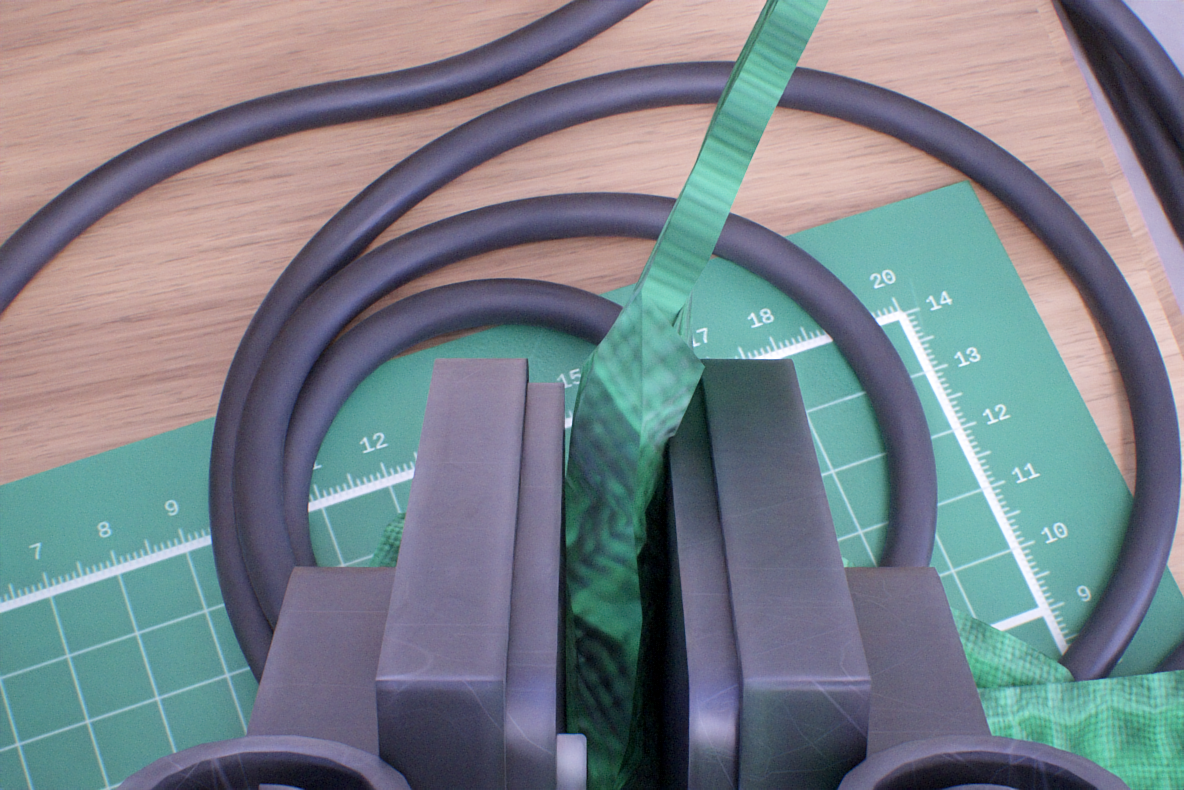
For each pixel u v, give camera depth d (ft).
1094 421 1.070
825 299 1.055
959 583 1.018
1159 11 1.263
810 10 0.412
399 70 1.120
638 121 1.134
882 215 1.102
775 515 0.332
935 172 1.129
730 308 1.076
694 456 0.364
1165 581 1.022
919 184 1.125
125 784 0.274
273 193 1.107
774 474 0.346
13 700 0.974
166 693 0.979
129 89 1.131
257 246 1.094
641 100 1.121
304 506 1.003
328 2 1.160
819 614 0.301
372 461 1.033
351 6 1.159
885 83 1.151
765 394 0.379
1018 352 1.072
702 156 0.379
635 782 0.388
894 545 1.001
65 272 1.083
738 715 0.292
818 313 1.058
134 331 1.070
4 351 1.063
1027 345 1.074
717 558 0.327
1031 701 0.901
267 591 0.956
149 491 1.021
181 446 1.032
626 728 0.373
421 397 1.048
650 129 1.133
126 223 1.097
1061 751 0.282
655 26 1.161
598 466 0.368
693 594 0.316
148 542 1.010
